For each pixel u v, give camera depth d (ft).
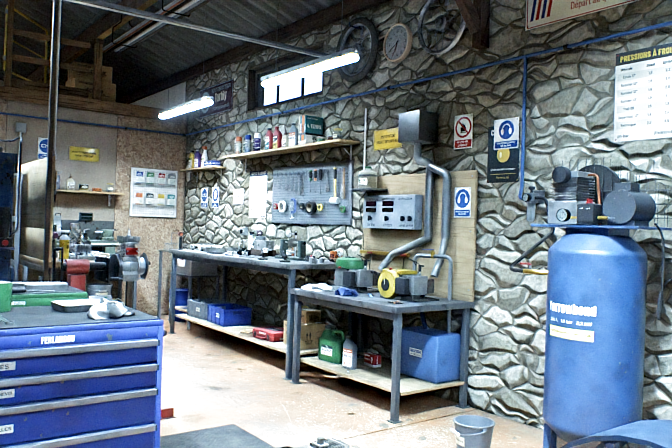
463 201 14.428
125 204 25.532
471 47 14.531
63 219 24.109
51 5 24.929
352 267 15.563
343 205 18.077
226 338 21.688
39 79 32.758
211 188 25.031
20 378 5.620
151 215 26.121
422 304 13.420
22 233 16.390
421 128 14.915
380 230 16.698
